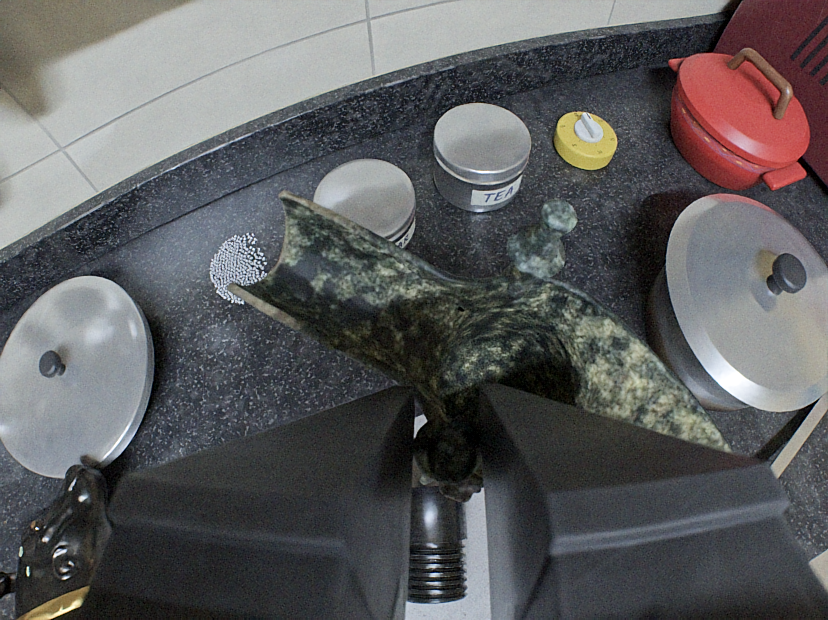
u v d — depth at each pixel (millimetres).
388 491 70
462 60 459
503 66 479
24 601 255
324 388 405
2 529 351
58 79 291
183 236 466
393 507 76
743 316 312
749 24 476
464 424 126
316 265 152
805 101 454
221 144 422
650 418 150
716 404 364
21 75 275
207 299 439
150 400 402
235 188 480
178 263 454
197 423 394
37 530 274
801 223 466
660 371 148
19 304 442
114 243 456
